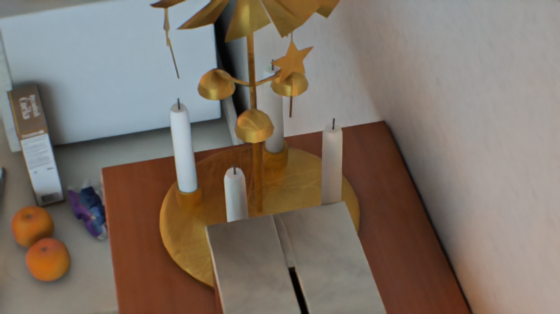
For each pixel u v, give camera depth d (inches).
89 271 50.74
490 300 19.89
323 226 18.30
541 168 16.17
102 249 51.88
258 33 48.04
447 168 21.41
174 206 23.32
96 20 51.91
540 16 15.16
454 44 19.55
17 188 55.42
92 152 57.57
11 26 50.84
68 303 49.16
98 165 56.73
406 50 23.05
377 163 24.63
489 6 17.27
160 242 22.80
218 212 23.13
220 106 58.36
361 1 26.54
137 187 24.16
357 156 24.84
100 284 50.08
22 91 52.66
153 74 55.33
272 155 23.84
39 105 51.73
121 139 58.37
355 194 23.62
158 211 23.54
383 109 26.18
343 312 16.79
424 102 22.32
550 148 15.66
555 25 14.66
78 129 56.78
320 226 18.30
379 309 16.82
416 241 22.67
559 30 14.55
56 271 49.45
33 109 51.49
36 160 51.75
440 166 21.91
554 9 14.59
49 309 48.88
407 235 22.81
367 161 24.70
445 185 21.76
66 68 53.59
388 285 21.72
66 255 49.91
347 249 17.86
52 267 49.22
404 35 22.99
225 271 17.53
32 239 51.08
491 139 18.36
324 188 21.86
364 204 23.59
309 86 36.59
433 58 21.08
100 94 55.41
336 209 18.62
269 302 16.99
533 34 15.56
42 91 54.27
